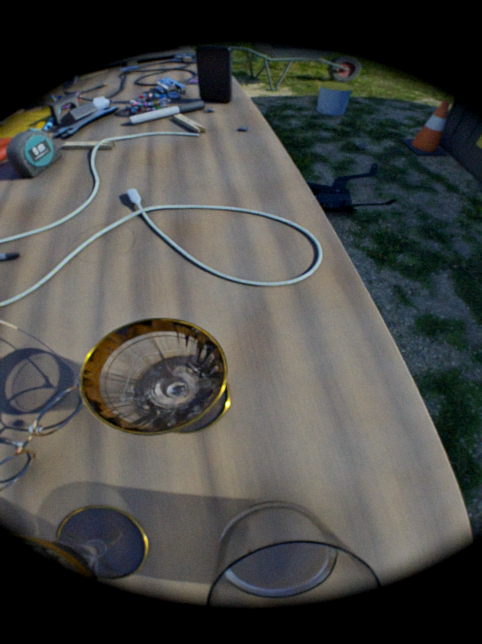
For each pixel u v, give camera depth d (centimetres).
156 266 30.6
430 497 20.3
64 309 27.9
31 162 36.5
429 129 181.4
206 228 33.4
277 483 20.9
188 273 30.2
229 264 30.8
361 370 25.3
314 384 24.7
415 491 20.5
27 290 28.5
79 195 36.4
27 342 26.1
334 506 20.1
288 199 36.1
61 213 34.7
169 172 38.8
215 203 35.5
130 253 31.4
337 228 152.9
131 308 28.0
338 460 21.7
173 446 22.1
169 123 46.3
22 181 38.4
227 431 22.7
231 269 30.5
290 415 23.4
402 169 178.9
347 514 19.8
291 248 32.1
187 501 20.2
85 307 28.0
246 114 48.1
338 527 19.4
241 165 39.7
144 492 20.4
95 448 21.8
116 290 29.0
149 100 49.0
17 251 31.6
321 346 26.4
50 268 30.4
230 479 21.0
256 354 25.9
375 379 24.9
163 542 18.7
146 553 18.1
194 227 33.4
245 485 20.8
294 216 34.6
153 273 30.1
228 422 23.1
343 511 19.9
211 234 32.9
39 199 36.2
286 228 33.6
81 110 43.3
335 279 30.1
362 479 21.0
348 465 21.6
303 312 28.1
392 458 21.8
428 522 19.3
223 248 31.9
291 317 27.8
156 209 34.9
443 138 197.6
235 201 35.8
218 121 46.6
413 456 21.8
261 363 25.5
